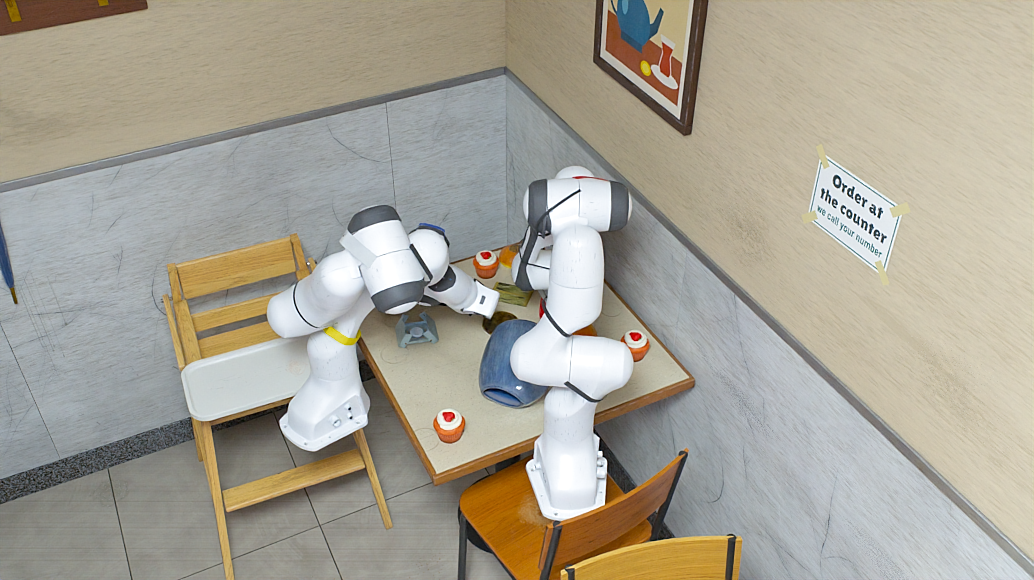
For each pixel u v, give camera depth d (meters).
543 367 1.986
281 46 2.658
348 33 2.725
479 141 3.145
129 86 2.532
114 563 2.925
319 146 2.889
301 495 3.120
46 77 2.426
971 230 1.541
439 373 2.483
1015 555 1.643
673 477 2.253
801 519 2.227
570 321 1.935
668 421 2.700
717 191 2.159
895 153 1.642
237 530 3.016
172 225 2.818
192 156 2.724
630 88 2.328
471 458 2.264
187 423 3.254
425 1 2.776
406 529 3.016
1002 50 1.397
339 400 2.288
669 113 2.208
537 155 2.998
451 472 2.234
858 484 1.996
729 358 2.313
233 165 2.797
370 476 2.886
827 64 1.730
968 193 1.526
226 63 2.615
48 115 2.481
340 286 1.905
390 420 3.370
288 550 2.958
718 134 2.094
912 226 1.654
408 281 1.881
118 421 3.131
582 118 2.653
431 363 2.512
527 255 2.233
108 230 2.737
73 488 3.146
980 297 1.563
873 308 1.802
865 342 1.850
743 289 2.172
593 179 1.962
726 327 2.286
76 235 2.702
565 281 1.904
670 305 2.502
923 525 1.848
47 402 2.969
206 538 2.994
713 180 2.161
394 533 3.005
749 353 2.228
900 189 1.655
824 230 1.861
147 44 2.492
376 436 3.313
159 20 2.471
